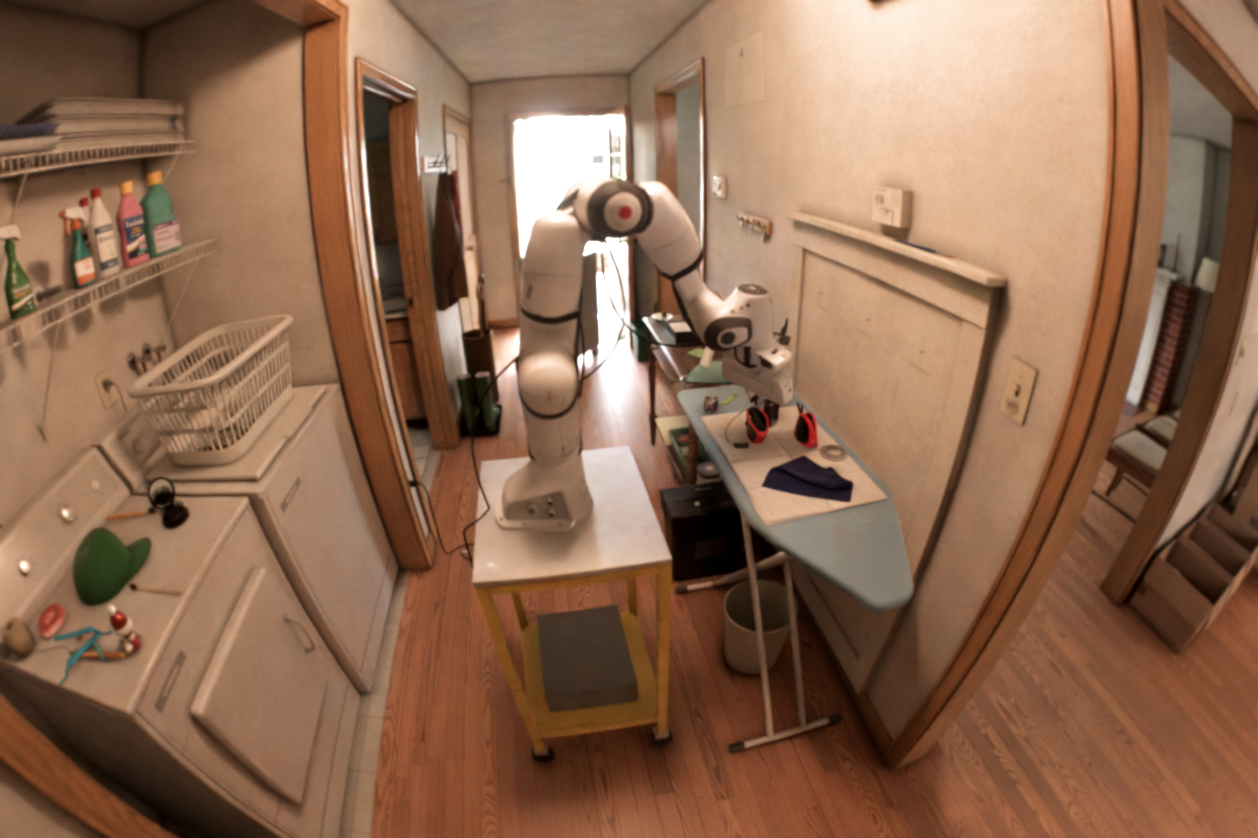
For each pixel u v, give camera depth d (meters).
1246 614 1.020
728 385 1.737
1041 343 0.739
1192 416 1.144
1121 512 1.758
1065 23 0.502
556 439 1.012
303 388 1.570
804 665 1.577
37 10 0.430
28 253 0.660
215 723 0.597
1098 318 0.591
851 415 1.431
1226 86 0.582
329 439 1.529
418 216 2.452
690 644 1.713
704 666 1.616
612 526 1.074
